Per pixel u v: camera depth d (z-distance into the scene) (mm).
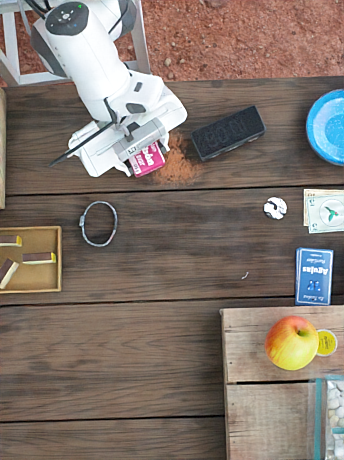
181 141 1235
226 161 1227
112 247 1204
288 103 1244
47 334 1180
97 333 1179
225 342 1100
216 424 1150
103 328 1180
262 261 1195
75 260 1201
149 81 1070
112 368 1169
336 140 1226
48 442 1150
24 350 1176
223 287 1189
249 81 1252
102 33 996
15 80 1748
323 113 1231
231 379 1089
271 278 1190
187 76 1995
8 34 1806
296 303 1177
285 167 1224
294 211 1209
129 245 1204
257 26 2016
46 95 1253
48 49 1037
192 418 1153
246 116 1216
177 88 1252
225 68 1997
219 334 1176
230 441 1073
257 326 1103
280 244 1200
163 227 1208
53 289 1177
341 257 1194
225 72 1996
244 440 1073
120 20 1076
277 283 1188
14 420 1158
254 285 1189
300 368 1090
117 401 1159
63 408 1159
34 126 1244
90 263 1199
